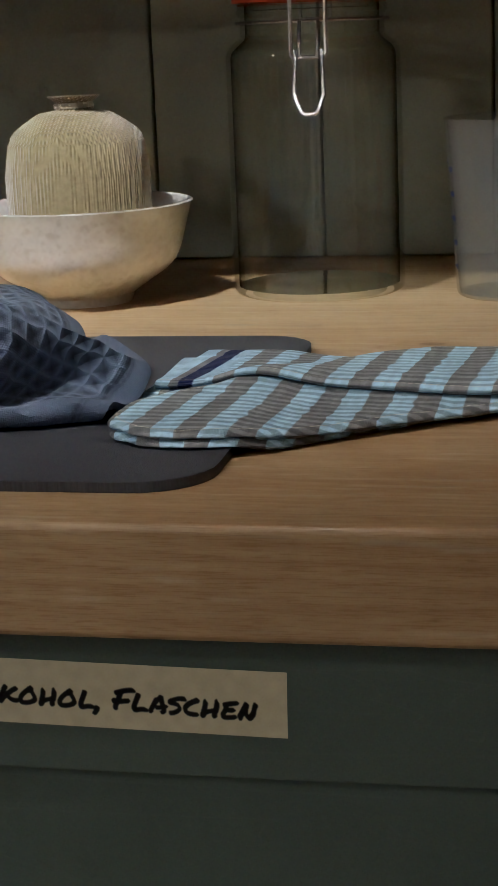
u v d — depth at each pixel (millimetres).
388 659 544
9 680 572
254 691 555
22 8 1105
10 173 937
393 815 566
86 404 641
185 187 1114
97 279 920
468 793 559
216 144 1103
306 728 556
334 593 520
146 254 924
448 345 795
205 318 896
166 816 583
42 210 923
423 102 1070
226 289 993
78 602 538
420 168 1081
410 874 571
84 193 917
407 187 1086
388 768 554
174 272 1071
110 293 941
